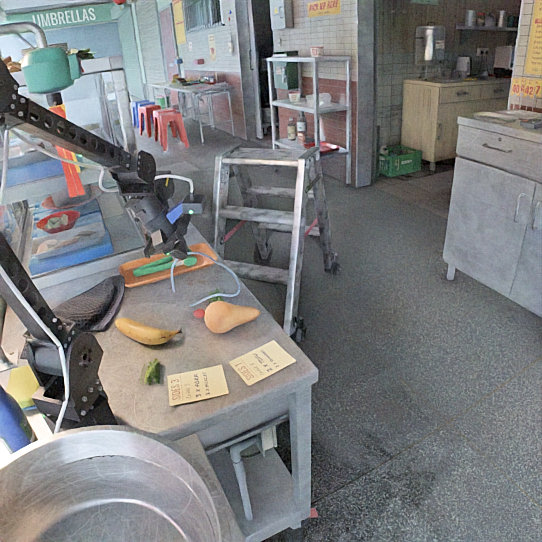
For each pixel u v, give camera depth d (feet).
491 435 4.203
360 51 9.778
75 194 2.156
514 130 5.004
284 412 2.702
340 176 12.117
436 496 3.674
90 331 2.873
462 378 5.020
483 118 5.541
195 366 2.513
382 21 10.981
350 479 3.966
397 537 3.370
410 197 10.645
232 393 2.296
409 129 12.578
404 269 7.507
